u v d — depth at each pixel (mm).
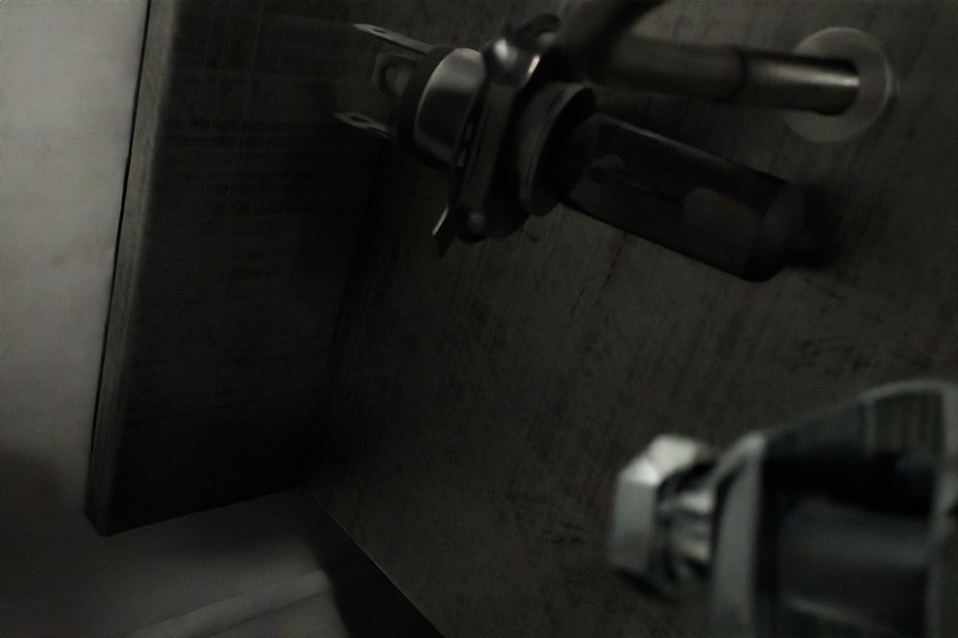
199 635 312
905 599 74
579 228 200
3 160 199
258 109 213
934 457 85
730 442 180
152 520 255
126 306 220
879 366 158
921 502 87
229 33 199
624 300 193
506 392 220
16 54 190
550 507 214
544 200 174
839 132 150
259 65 208
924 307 152
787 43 163
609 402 199
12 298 216
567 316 205
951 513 67
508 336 218
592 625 209
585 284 200
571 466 209
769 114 167
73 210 215
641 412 193
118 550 275
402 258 241
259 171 221
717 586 81
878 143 154
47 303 222
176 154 205
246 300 238
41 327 224
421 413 243
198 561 299
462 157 163
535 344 212
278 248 236
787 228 152
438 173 229
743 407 177
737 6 169
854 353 161
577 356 204
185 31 193
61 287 222
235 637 330
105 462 239
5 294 214
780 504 80
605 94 191
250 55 205
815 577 79
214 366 242
